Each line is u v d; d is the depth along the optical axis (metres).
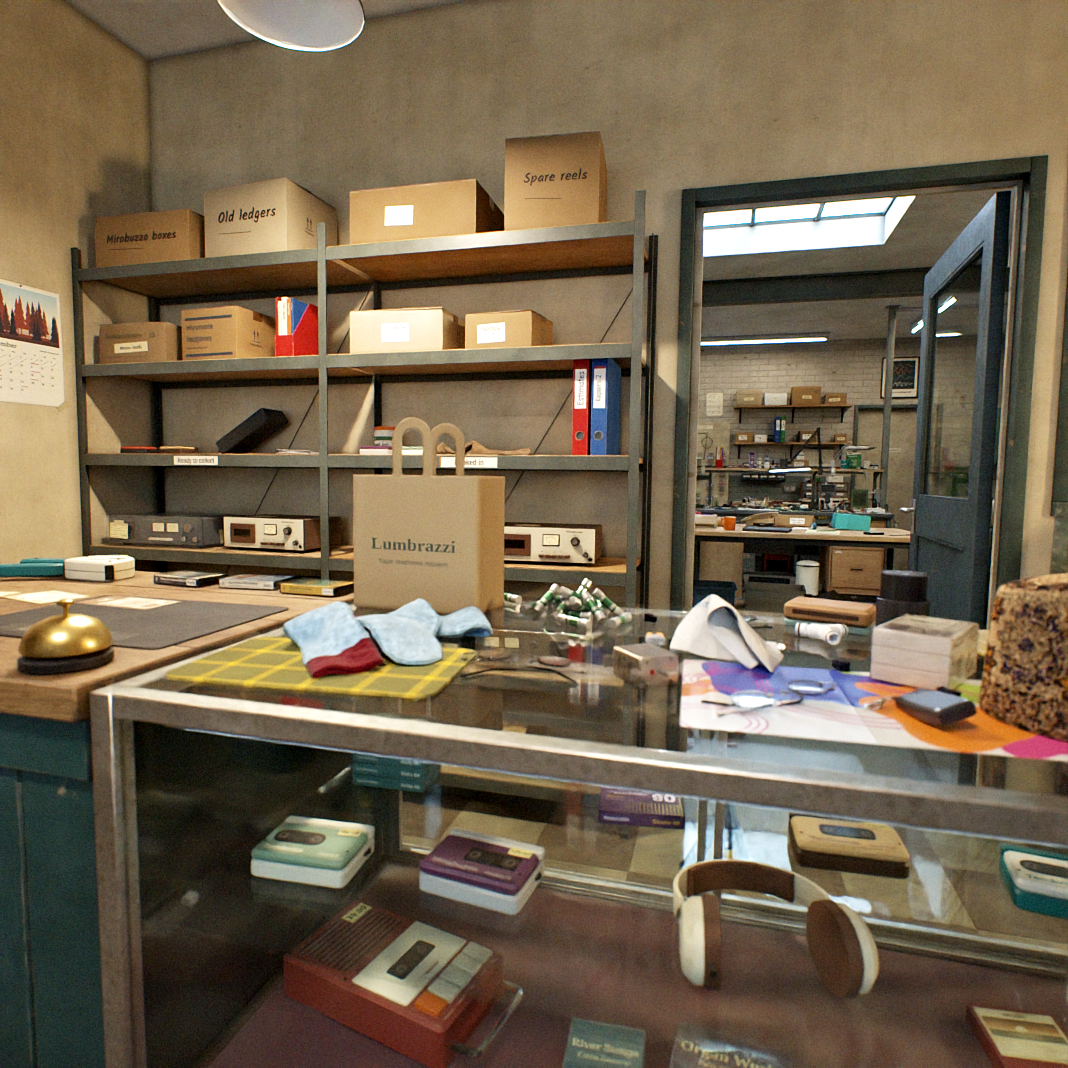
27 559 1.298
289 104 2.745
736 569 6.537
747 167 2.304
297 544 2.489
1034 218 2.084
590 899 1.107
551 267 2.460
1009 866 0.752
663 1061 0.799
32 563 1.265
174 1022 0.777
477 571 0.975
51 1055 0.716
